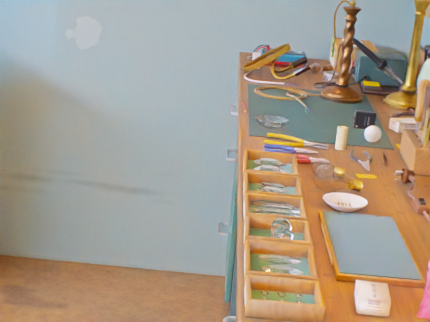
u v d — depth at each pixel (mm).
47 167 3897
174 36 3751
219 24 3736
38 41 3765
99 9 3729
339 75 3086
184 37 3751
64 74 3797
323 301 1575
